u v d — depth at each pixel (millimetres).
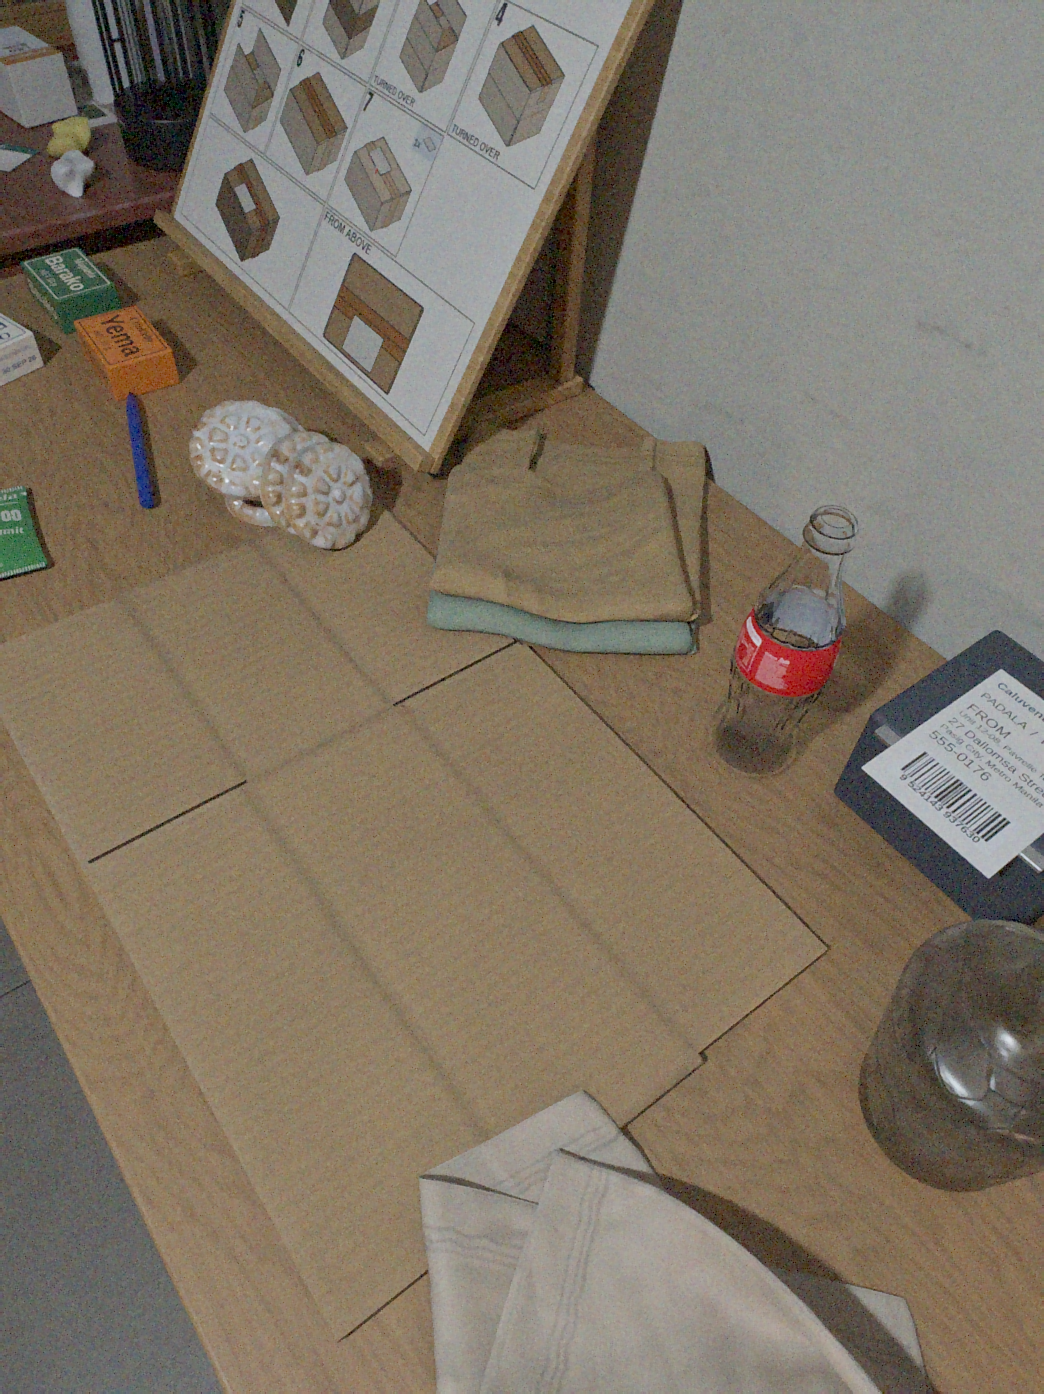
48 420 773
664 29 631
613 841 546
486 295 677
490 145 667
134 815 543
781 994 503
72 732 576
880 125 545
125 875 520
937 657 656
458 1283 400
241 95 849
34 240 974
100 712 586
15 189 1012
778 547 718
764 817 570
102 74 1136
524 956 501
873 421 634
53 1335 1069
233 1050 465
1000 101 490
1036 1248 434
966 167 518
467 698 606
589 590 652
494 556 667
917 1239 434
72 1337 1068
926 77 514
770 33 574
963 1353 408
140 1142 445
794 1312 380
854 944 522
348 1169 435
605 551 678
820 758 599
